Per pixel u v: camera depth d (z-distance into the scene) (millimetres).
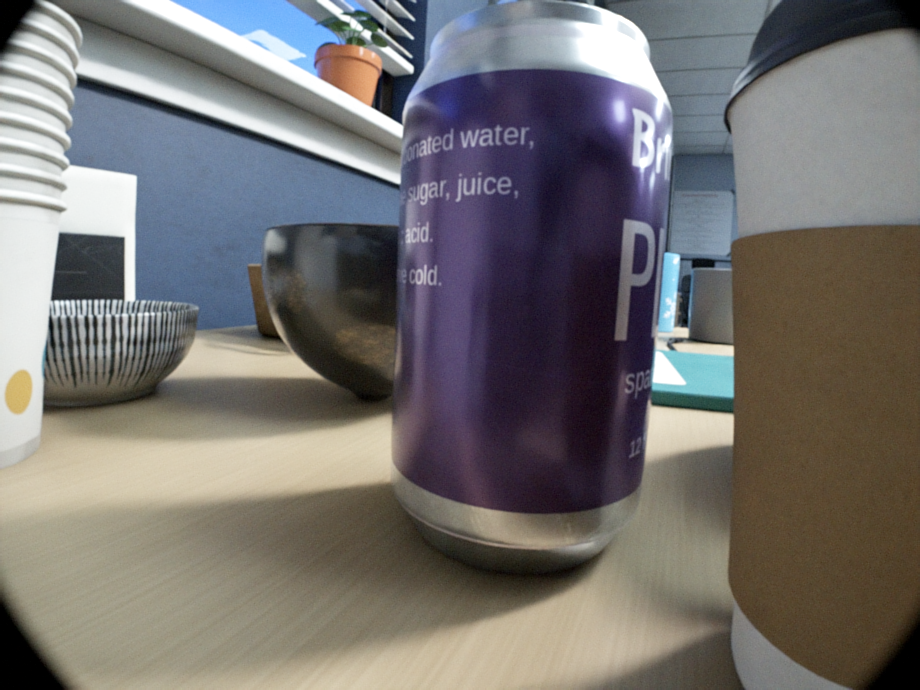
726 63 3724
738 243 66
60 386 182
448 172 92
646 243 95
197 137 540
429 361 98
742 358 67
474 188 90
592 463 94
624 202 90
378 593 93
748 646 66
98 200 288
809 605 53
